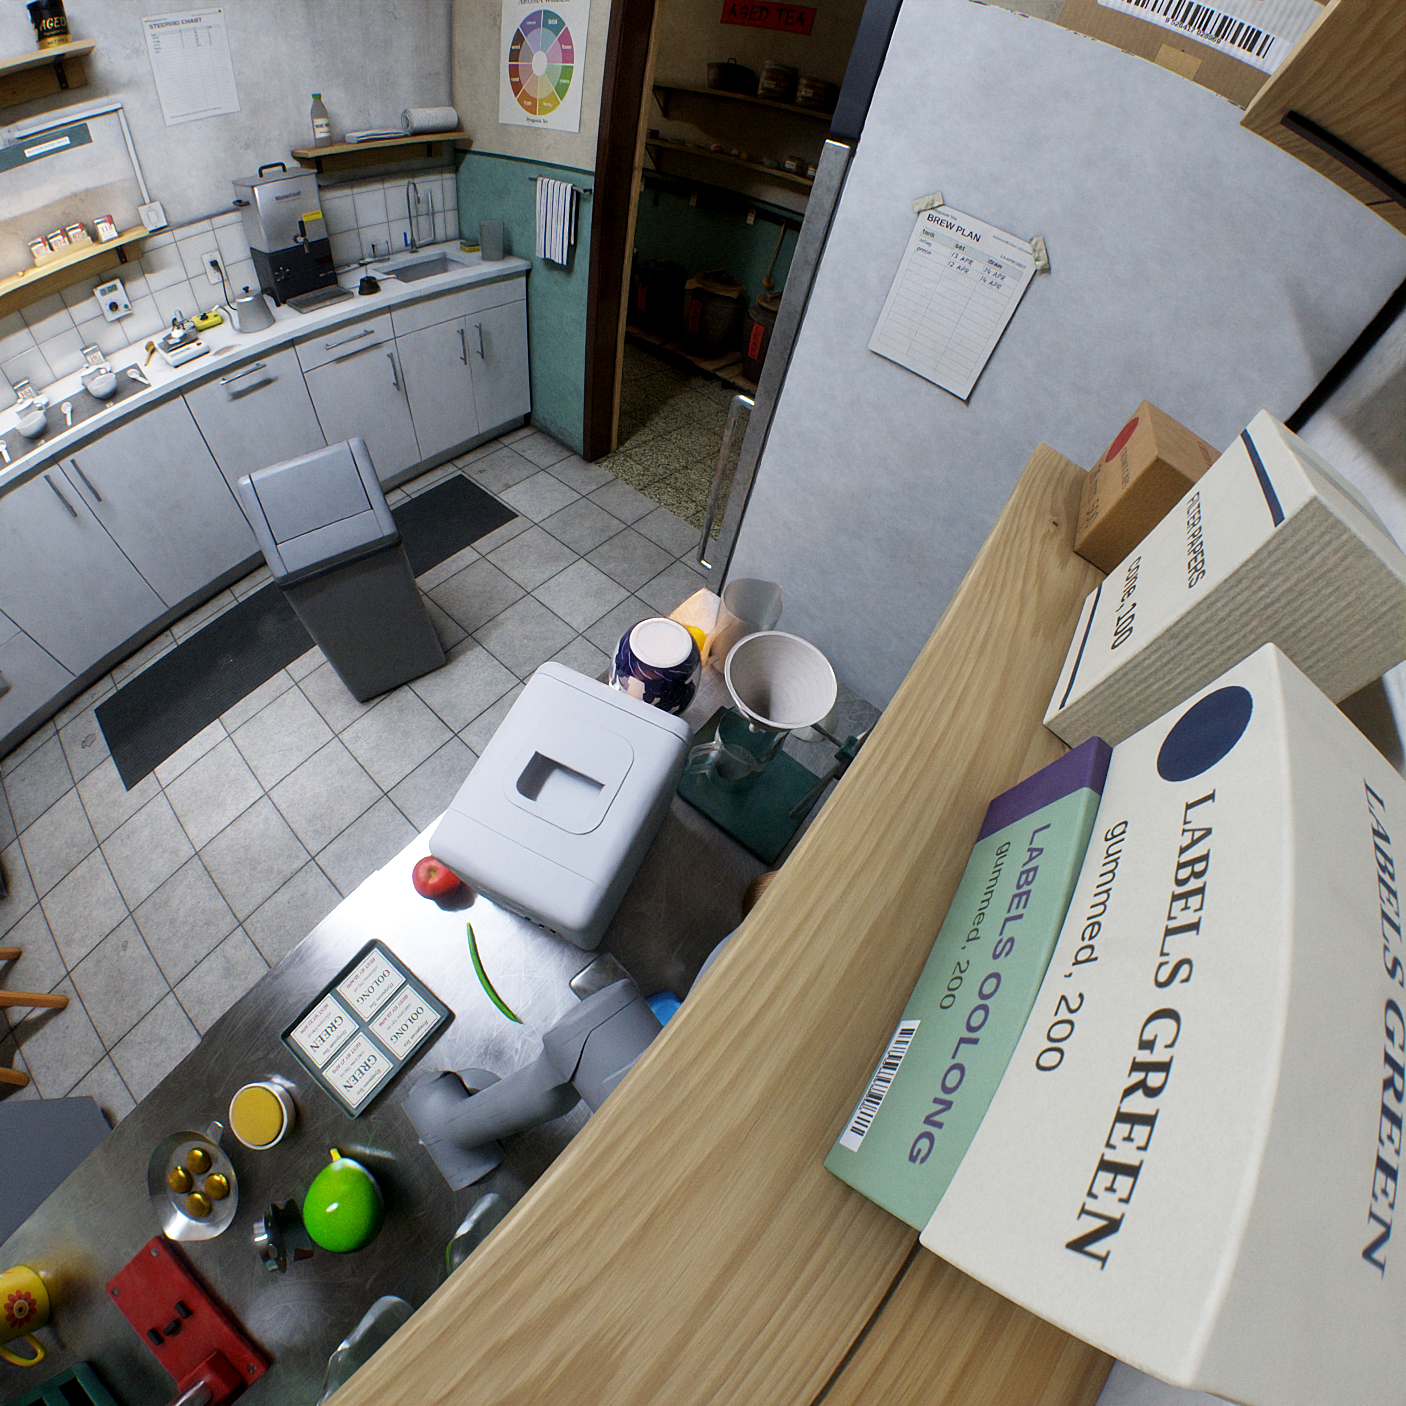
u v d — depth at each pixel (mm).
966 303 525
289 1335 291
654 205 3058
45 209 750
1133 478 315
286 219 1280
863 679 1043
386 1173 437
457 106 1573
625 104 1334
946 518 726
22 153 505
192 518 1468
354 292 1593
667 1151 135
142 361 1190
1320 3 162
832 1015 168
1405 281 249
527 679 1838
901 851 209
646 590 2175
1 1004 690
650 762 521
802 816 789
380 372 1782
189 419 1273
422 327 1800
